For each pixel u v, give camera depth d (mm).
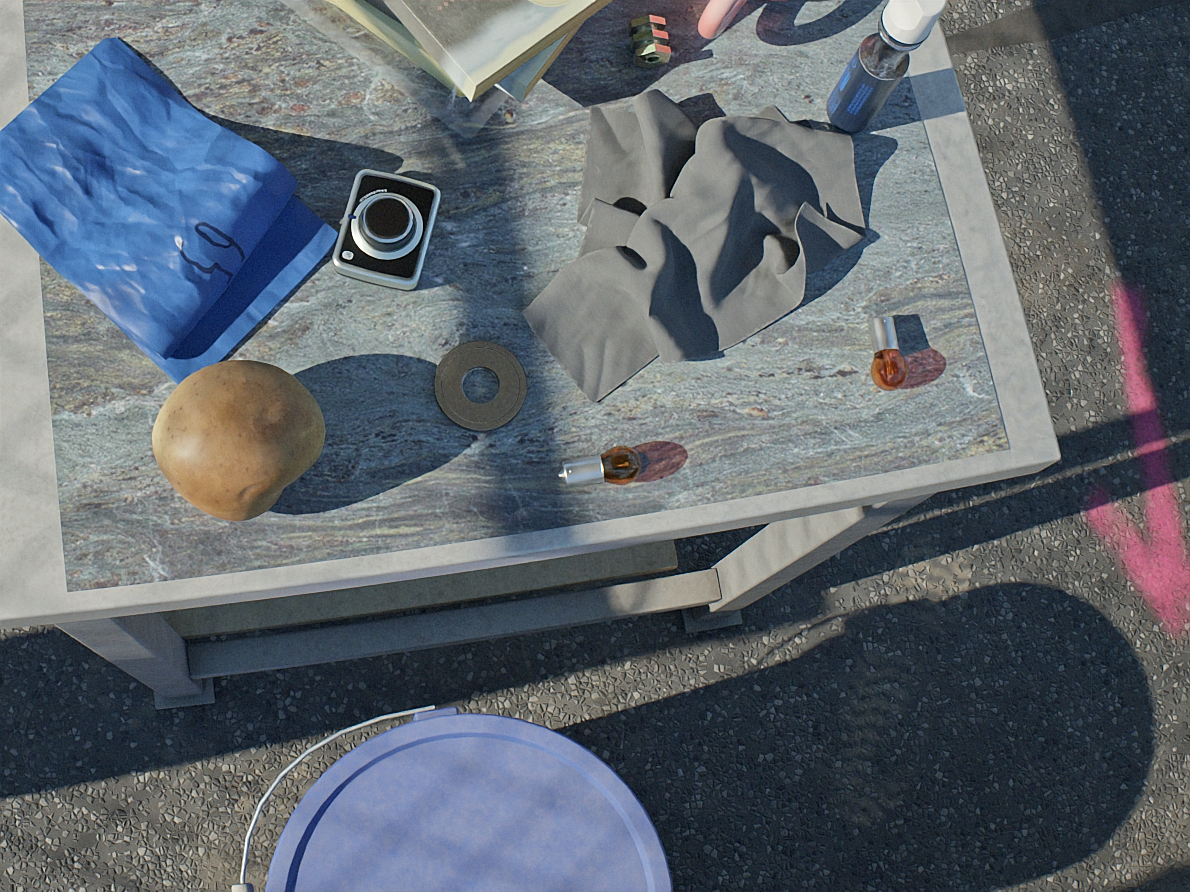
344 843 1205
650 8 1044
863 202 990
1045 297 1756
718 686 1598
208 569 907
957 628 1615
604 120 1012
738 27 1038
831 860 1525
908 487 921
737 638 1617
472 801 1217
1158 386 1712
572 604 1489
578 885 1189
